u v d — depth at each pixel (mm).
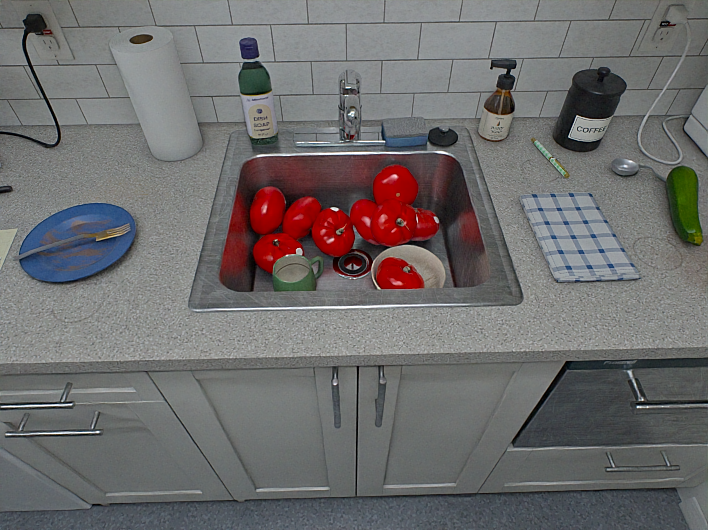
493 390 853
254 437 991
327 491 1271
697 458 1166
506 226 862
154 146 971
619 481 1281
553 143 1032
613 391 843
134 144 1034
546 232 834
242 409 886
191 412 872
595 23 944
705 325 719
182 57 975
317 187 1068
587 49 984
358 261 1043
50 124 1084
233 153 1007
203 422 907
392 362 706
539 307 742
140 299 755
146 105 895
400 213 957
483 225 860
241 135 1051
